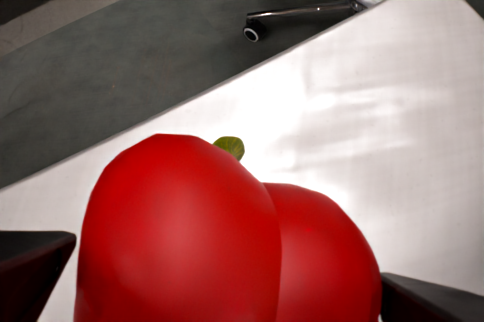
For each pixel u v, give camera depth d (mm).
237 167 85
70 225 144
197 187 76
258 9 1329
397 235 129
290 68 174
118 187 77
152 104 1171
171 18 1342
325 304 66
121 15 1372
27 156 1113
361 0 693
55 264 78
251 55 1231
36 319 66
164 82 1208
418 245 126
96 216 77
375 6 189
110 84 1223
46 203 150
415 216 132
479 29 175
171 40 1292
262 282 68
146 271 65
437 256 122
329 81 168
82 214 147
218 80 1194
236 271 67
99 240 72
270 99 166
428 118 153
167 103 1168
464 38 173
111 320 63
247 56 1231
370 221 134
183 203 73
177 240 69
